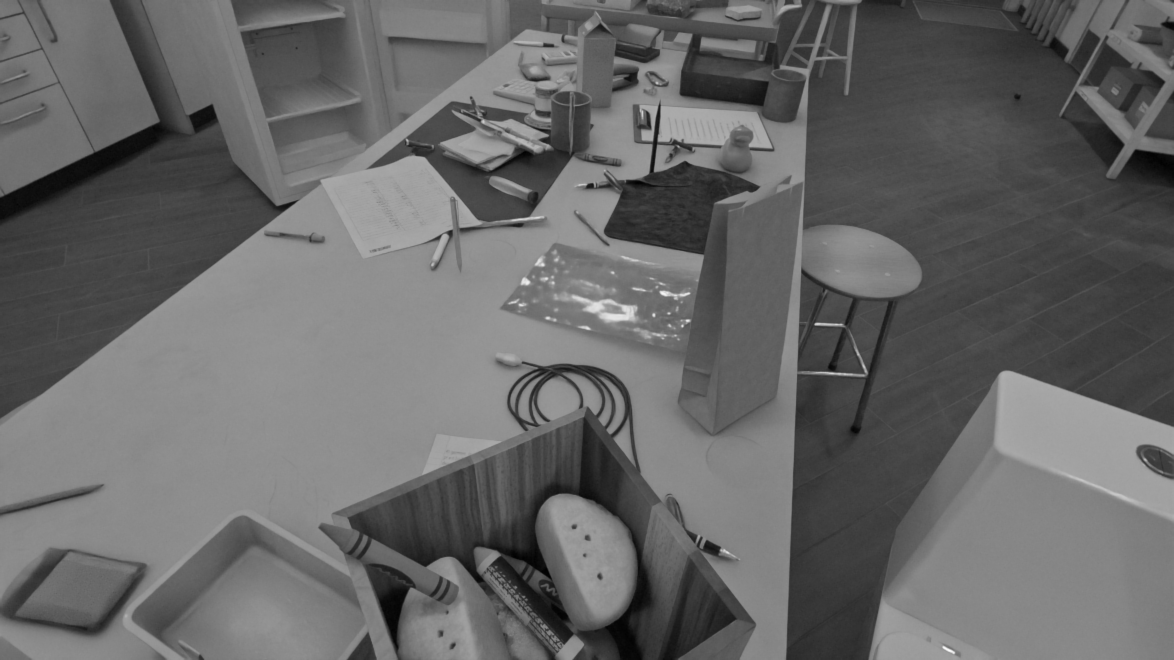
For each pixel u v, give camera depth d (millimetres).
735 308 672
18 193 2460
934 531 895
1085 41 4615
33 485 660
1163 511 706
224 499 660
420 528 460
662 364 854
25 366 1850
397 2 2323
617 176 1267
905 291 1497
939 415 1901
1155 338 2249
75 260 2252
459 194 1173
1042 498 771
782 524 674
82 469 678
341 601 579
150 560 605
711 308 699
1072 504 755
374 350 844
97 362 800
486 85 1611
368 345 851
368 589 375
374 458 710
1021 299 2388
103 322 2013
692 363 751
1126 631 819
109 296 2112
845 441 1802
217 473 684
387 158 1268
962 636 978
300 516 650
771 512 685
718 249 651
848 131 3547
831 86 4109
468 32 2372
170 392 768
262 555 610
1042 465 747
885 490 1680
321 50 2756
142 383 777
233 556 598
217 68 2355
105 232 2395
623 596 436
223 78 2350
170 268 2247
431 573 404
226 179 2753
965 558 886
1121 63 4090
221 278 945
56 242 2329
